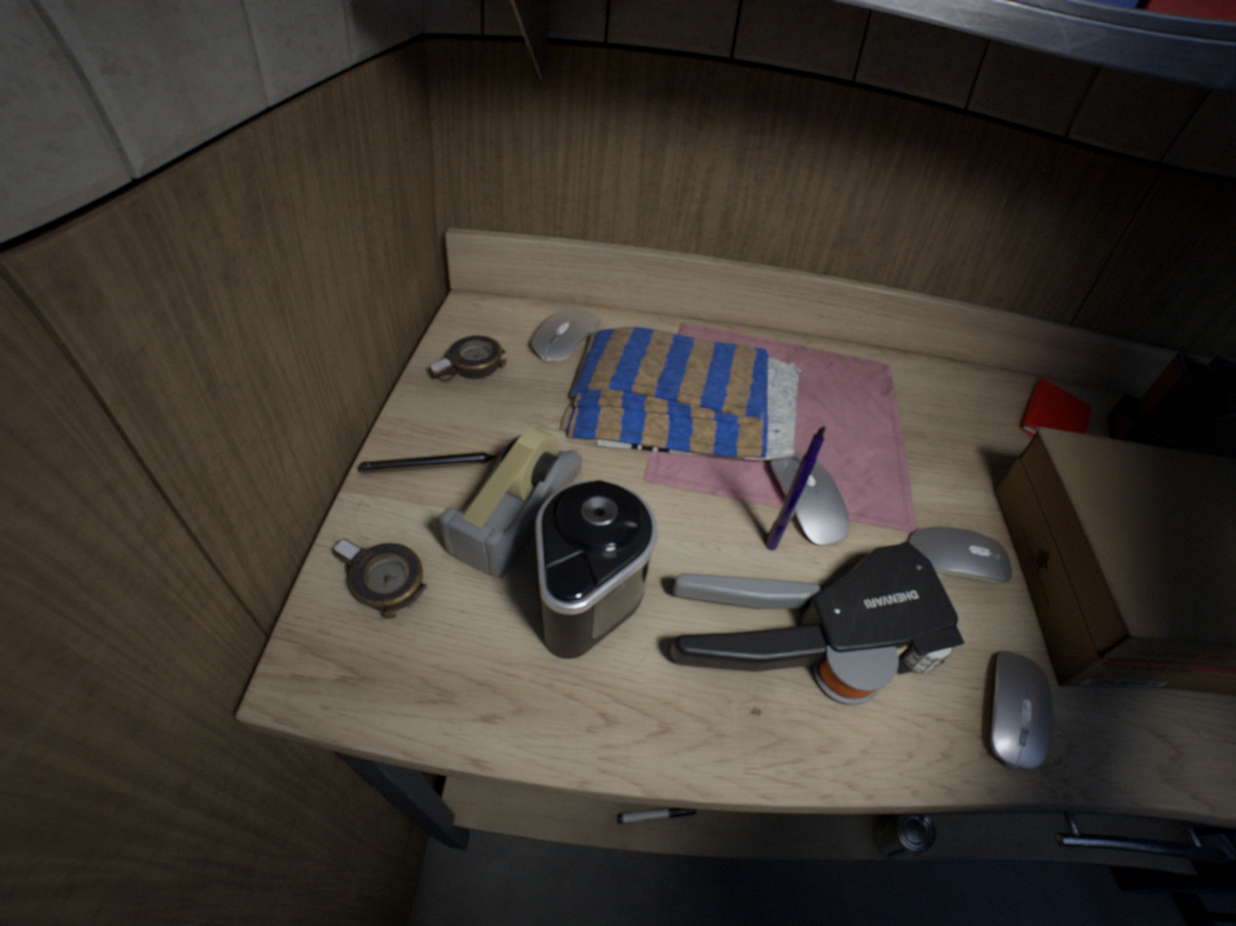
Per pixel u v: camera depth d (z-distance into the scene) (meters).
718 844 0.929
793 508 0.525
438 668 0.455
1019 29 0.363
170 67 0.289
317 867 0.582
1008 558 0.568
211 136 0.334
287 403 0.488
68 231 0.250
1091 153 0.623
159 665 0.343
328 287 0.530
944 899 1.022
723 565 0.555
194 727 0.379
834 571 0.560
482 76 0.642
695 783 0.411
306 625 0.463
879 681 0.442
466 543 0.499
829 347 0.820
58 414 0.258
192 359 0.356
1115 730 0.451
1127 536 0.482
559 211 0.762
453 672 0.454
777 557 0.566
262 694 0.414
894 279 0.785
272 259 0.431
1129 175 0.633
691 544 0.568
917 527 0.607
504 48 0.618
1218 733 0.455
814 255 0.775
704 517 0.592
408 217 0.688
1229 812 0.410
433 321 0.775
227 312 0.386
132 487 0.312
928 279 0.779
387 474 0.588
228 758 0.421
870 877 1.050
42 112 0.232
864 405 0.738
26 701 0.257
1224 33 0.351
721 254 0.787
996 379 0.818
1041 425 0.731
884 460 0.672
